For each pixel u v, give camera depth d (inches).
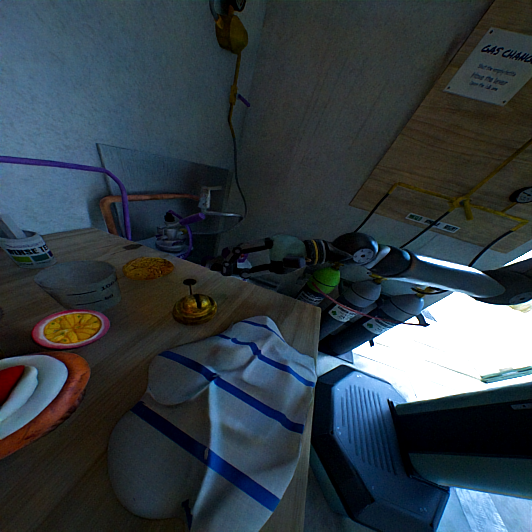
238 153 28.07
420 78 18.85
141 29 11.30
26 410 3.90
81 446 4.90
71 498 4.21
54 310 7.94
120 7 10.09
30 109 9.25
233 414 5.60
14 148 9.45
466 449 18.94
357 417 26.20
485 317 92.04
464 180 22.40
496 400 18.92
